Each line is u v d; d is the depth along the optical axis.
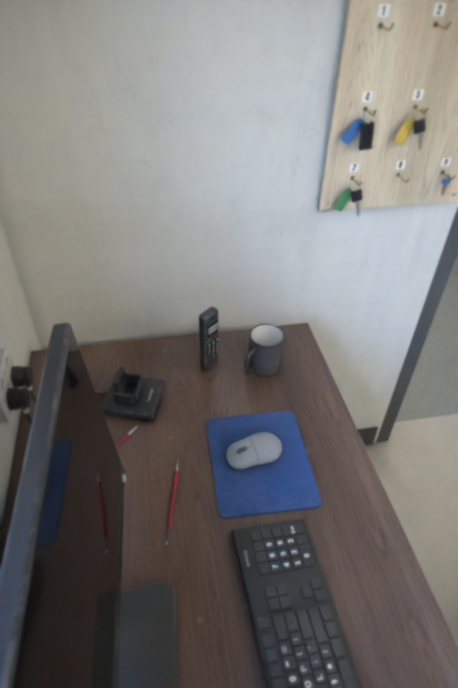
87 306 1.285
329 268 1.335
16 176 1.039
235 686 0.709
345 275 1.360
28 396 0.905
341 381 1.652
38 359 1.198
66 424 0.553
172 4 0.888
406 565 0.839
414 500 1.743
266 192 1.159
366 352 1.579
